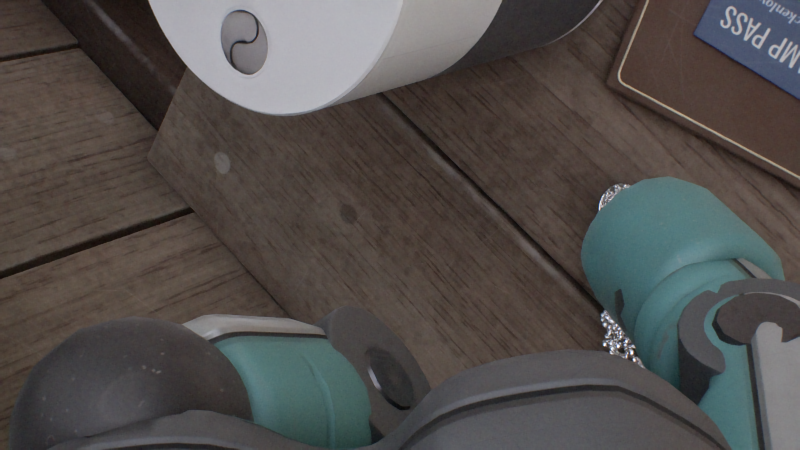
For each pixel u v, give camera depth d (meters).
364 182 0.539
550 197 0.480
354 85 0.343
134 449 0.104
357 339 0.149
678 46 0.422
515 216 0.493
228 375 0.120
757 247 0.179
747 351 0.155
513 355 0.513
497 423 0.099
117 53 0.668
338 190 0.551
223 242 0.611
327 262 0.568
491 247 0.505
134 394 0.110
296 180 0.566
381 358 0.151
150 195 0.615
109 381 0.111
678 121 0.430
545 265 0.491
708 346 0.159
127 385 0.110
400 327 0.550
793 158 0.407
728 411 0.148
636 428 0.098
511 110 0.480
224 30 0.369
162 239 0.595
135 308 0.554
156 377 0.112
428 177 0.516
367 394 0.142
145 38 0.670
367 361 0.148
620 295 0.185
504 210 0.496
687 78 0.423
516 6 0.382
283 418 0.124
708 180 0.435
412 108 0.511
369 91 0.361
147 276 0.572
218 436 0.106
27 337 0.512
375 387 0.146
